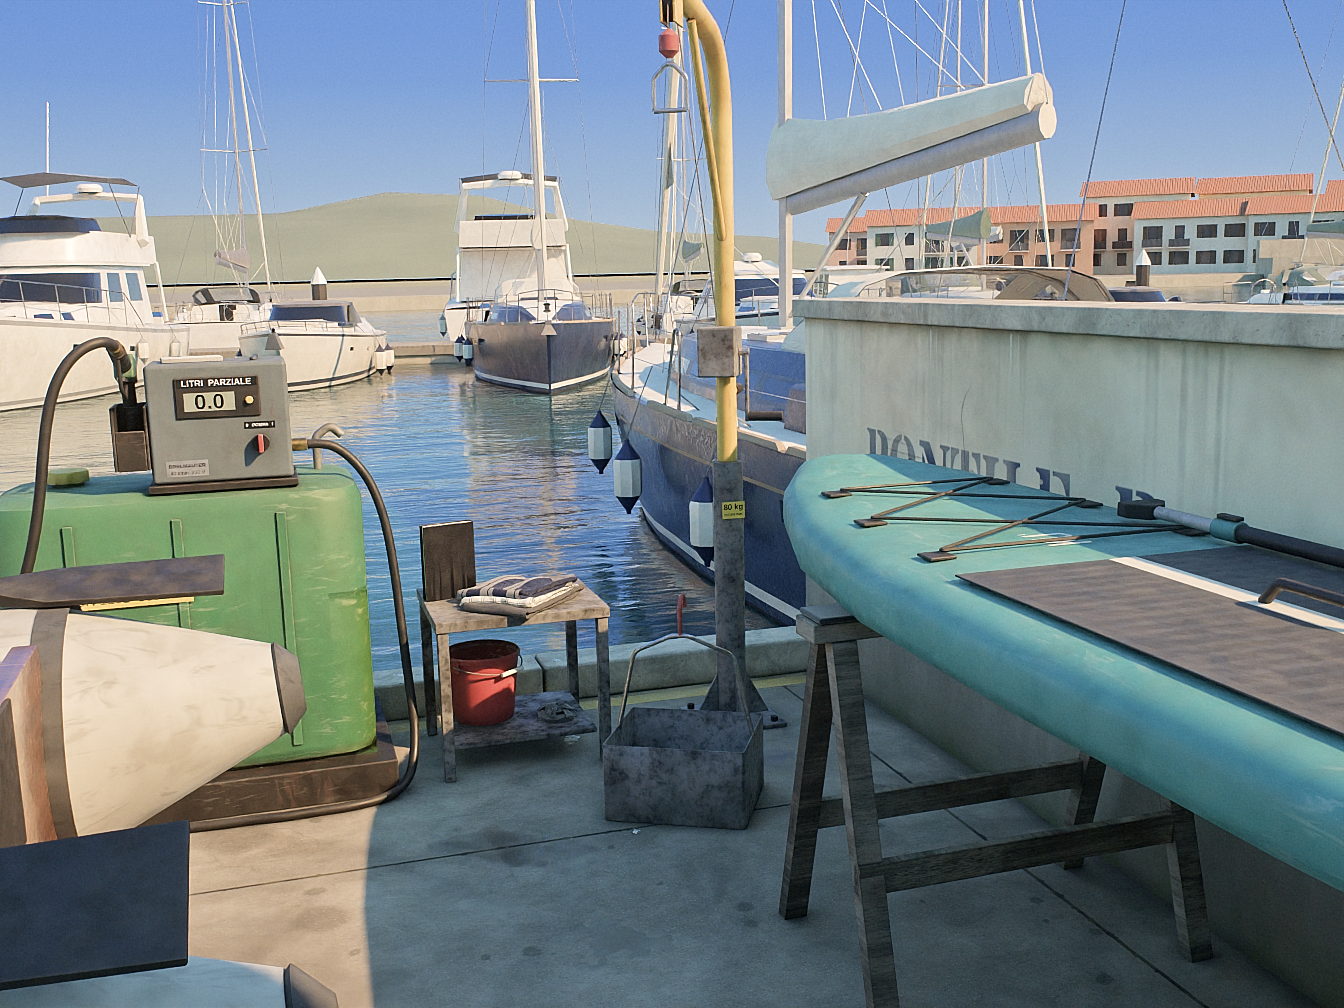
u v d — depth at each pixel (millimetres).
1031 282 9880
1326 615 1791
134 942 973
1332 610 1816
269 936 2766
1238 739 1406
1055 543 2327
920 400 3733
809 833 2703
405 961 2652
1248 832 1365
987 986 2509
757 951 2660
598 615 3642
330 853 3163
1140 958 2596
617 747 3275
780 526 8245
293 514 3363
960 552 2277
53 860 1029
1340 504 2288
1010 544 2285
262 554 3353
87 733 1916
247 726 2065
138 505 3257
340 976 2600
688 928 2760
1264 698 1454
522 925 2789
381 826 3314
